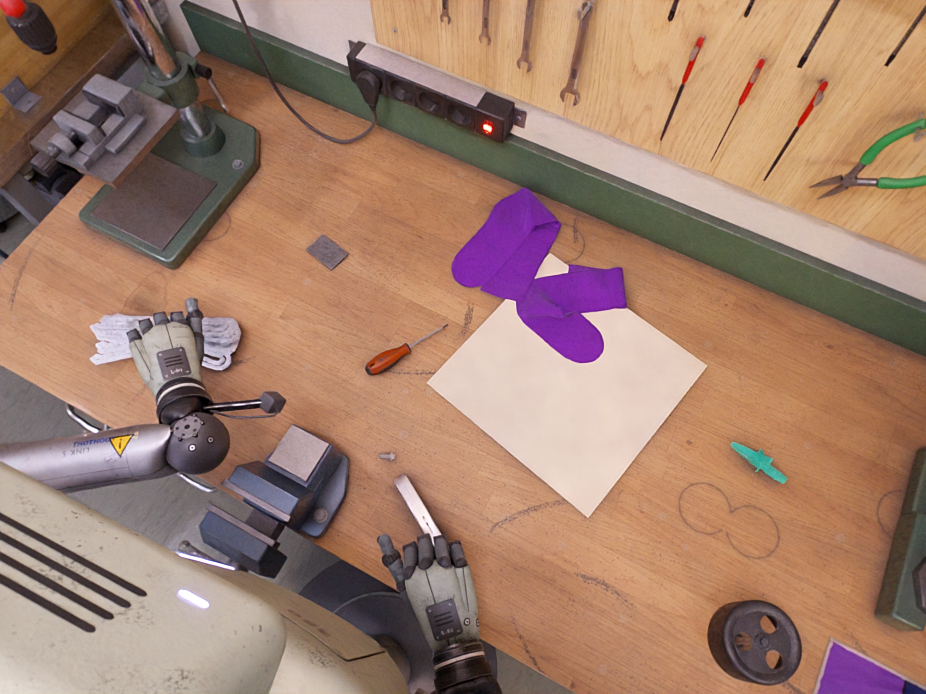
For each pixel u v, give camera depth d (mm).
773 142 822
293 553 1682
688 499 941
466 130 1098
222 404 825
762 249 998
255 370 1020
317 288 1077
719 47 750
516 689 1559
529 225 1106
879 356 1027
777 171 857
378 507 937
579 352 1023
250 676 235
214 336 1000
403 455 967
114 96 926
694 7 724
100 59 1169
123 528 274
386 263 1095
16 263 1097
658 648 865
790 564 906
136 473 752
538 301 1033
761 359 1026
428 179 1162
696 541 918
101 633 219
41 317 1057
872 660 858
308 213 1135
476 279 1080
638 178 1023
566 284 1069
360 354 1031
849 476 953
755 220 979
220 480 953
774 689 846
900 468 958
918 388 1006
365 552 913
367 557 911
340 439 977
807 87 740
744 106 799
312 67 1156
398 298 1069
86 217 1099
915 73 671
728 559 908
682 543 917
